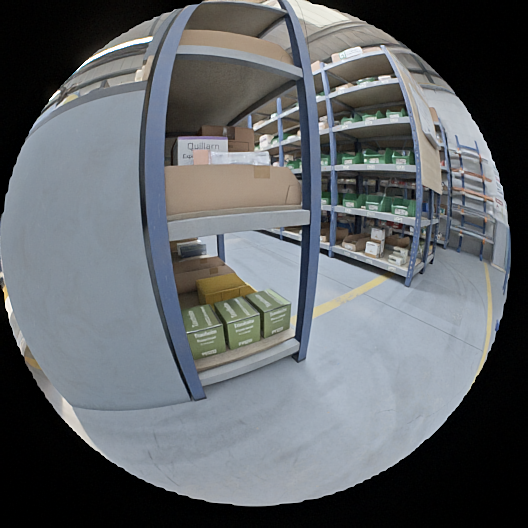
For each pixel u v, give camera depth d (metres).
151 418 0.416
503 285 0.585
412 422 0.287
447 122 1.545
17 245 0.190
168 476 0.195
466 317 0.666
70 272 0.297
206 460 0.301
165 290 0.411
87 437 0.173
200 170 0.437
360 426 0.373
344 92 1.282
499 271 0.956
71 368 0.307
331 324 0.933
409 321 0.835
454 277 1.208
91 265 0.323
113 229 0.334
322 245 1.992
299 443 0.364
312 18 1.506
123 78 2.217
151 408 0.458
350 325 0.904
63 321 0.295
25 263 0.216
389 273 1.470
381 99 1.239
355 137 1.719
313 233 0.571
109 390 0.377
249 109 0.769
